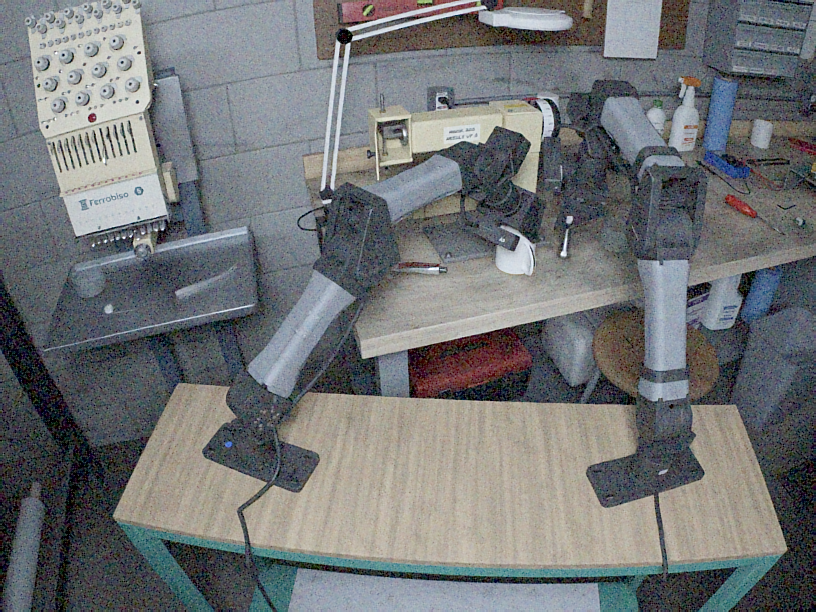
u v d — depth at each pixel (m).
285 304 1.792
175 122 1.132
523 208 1.000
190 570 1.527
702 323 2.110
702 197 0.644
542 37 1.456
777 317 1.845
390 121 1.017
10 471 1.783
